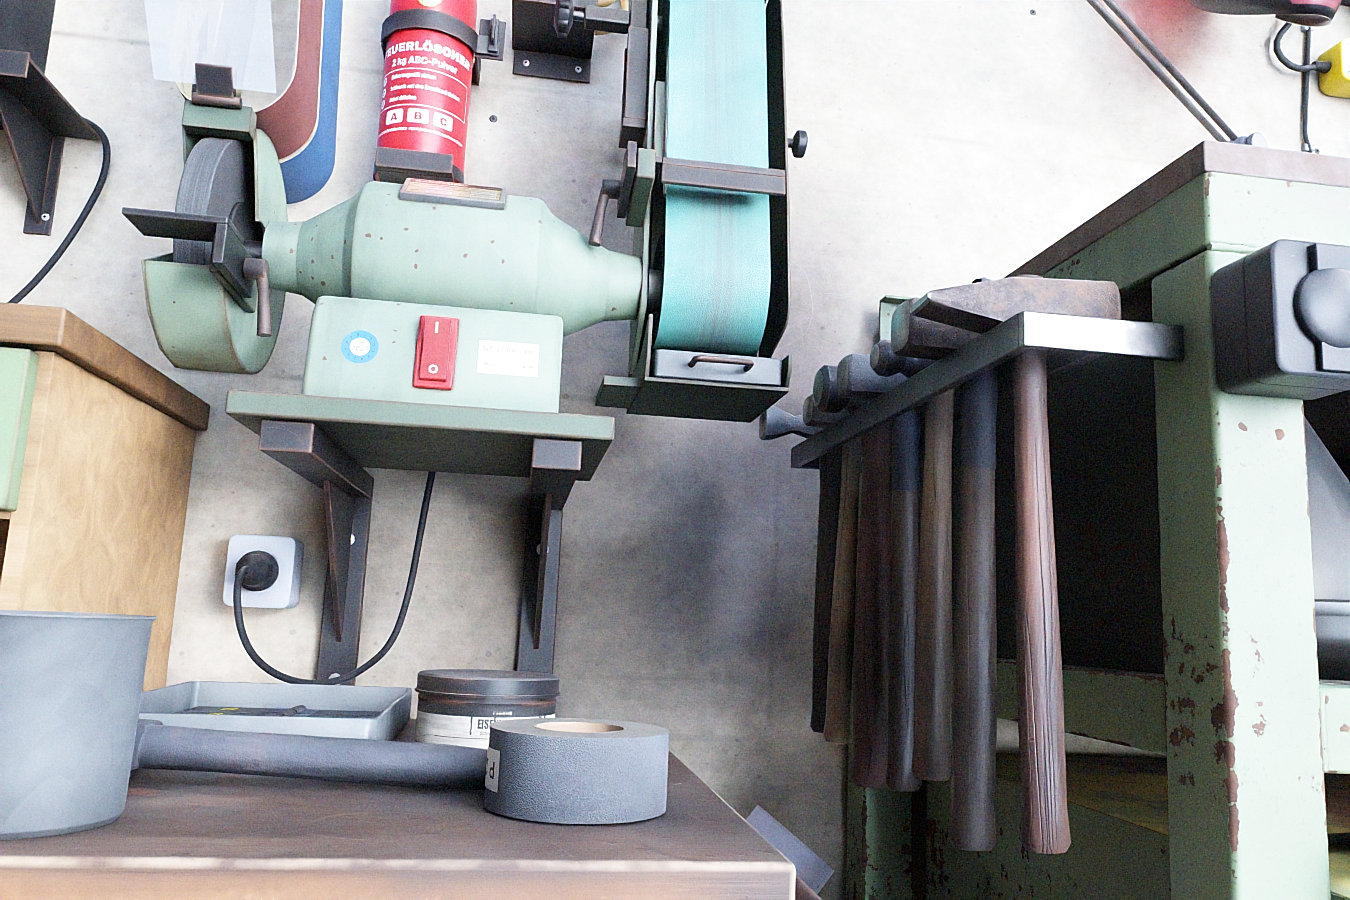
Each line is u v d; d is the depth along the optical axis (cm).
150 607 101.0
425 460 98.2
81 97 114.8
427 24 110.7
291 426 79.6
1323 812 54.5
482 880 41.3
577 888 41.8
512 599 113.9
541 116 123.0
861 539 88.0
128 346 111.6
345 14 121.1
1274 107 139.9
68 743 43.0
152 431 98.3
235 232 80.6
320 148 109.6
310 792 54.7
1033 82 134.5
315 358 83.9
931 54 132.7
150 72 116.4
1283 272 53.3
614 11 107.0
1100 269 69.7
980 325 63.2
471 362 86.0
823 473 102.3
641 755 50.8
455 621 112.6
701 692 115.7
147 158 114.9
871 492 88.2
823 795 116.1
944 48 133.2
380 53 121.1
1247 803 53.8
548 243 92.0
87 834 43.0
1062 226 131.9
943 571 73.6
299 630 109.9
